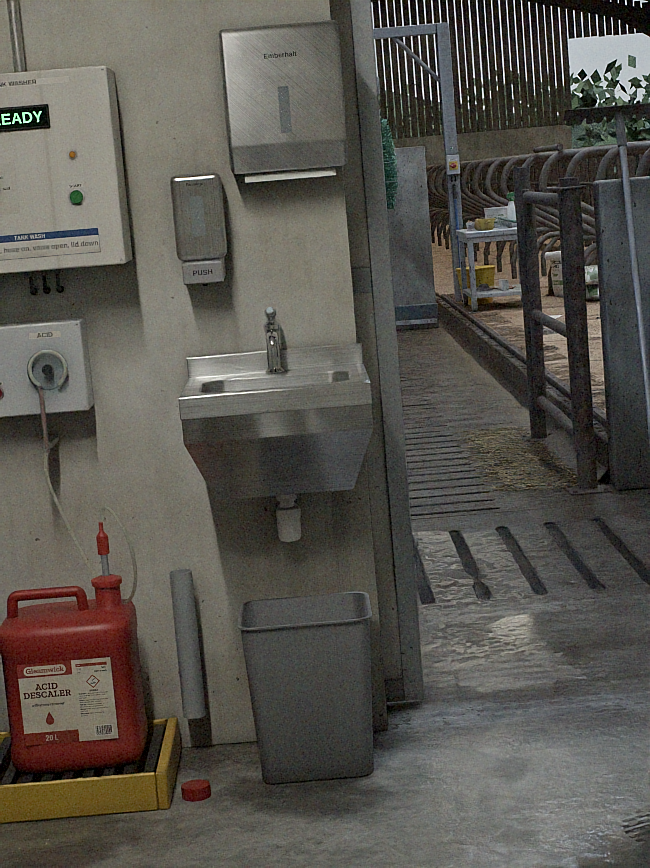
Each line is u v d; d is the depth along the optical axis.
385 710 4.024
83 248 3.686
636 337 6.571
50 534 3.950
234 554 3.964
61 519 3.945
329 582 3.977
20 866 3.394
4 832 3.585
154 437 3.921
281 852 3.354
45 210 3.673
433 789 3.625
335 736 3.713
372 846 3.345
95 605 3.786
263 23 3.791
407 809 3.524
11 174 3.661
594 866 3.164
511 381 9.813
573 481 6.908
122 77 3.803
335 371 3.800
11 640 3.650
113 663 3.664
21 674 3.657
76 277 3.865
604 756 3.738
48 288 3.864
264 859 3.326
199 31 3.791
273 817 3.542
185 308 3.880
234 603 3.981
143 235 3.854
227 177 3.839
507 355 10.012
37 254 3.686
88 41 3.791
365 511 3.954
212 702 4.014
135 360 3.895
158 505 3.944
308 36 3.668
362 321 4.071
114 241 3.685
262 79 3.679
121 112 3.814
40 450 3.921
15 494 3.935
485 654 4.593
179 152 3.829
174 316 3.882
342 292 3.880
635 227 6.511
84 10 3.781
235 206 3.848
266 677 3.683
